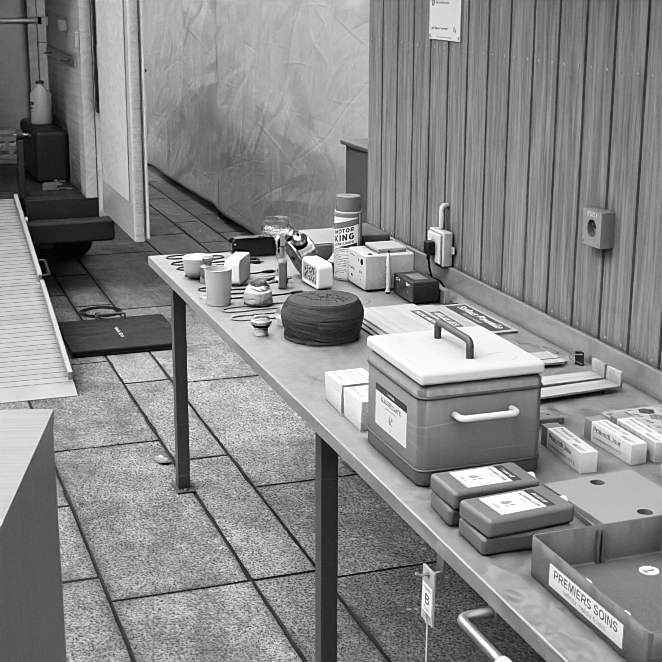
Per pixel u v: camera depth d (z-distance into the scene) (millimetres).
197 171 9520
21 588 1458
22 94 8869
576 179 3038
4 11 8693
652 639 1647
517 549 2028
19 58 8802
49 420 1661
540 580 1918
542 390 2769
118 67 6033
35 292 5986
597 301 2996
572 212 3069
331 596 2918
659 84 2685
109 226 6868
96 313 6504
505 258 3420
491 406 2287
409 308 3435
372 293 3671
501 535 2005
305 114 7034
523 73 3238
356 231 3784
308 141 7026
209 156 9183
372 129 4244
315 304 3144
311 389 2822
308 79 6936
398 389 2326
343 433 2553
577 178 3034
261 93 7785
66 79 7227
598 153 2936
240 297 3607
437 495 2172
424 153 3862
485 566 1980
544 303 3238
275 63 7467
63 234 6797
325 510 2857
